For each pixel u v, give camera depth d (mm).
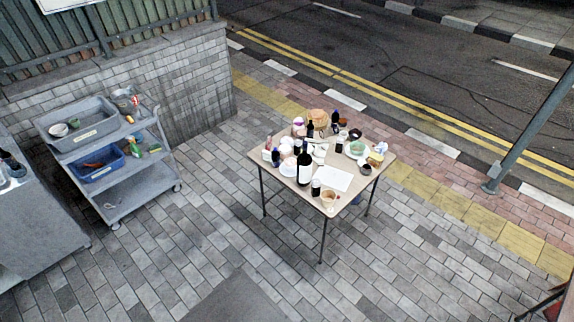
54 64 2279
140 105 2426
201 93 3221
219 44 3075
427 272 2343
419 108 3838
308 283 2285
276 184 2966
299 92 4109
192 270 2356
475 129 3550
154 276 2322
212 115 3491
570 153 3263
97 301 2192
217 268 2369
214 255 2444
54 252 2209
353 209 2757
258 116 3732
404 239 2543
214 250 2475
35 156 2385
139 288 2259
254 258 2425
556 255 2444
